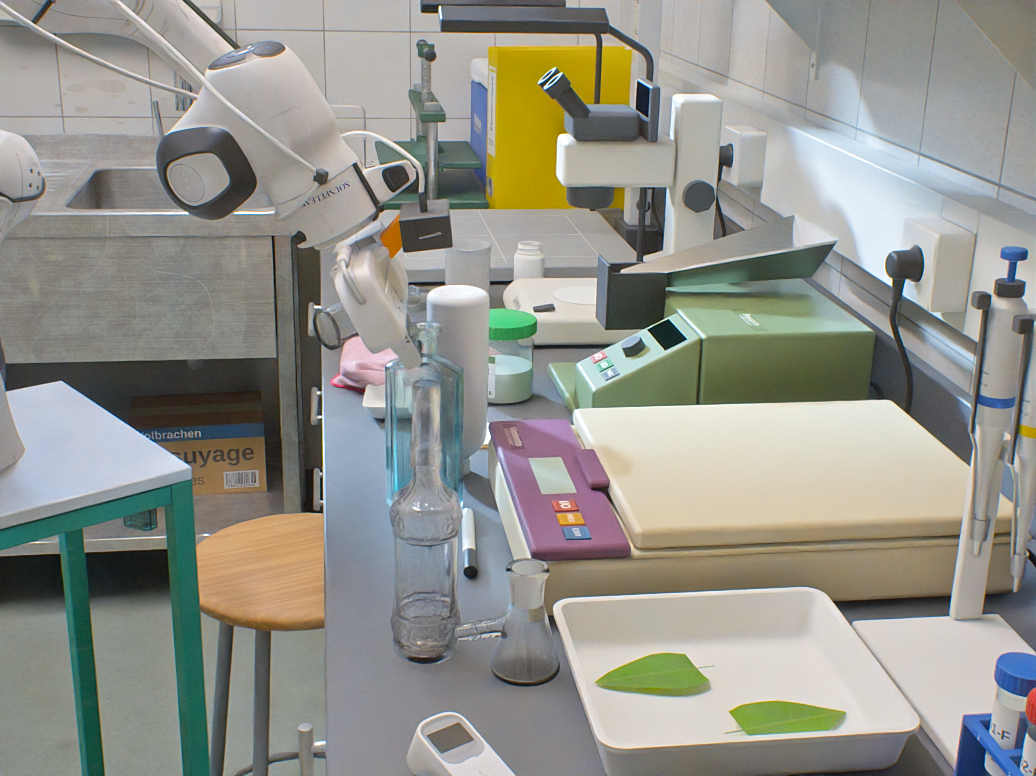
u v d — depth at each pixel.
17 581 3.058
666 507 1.149
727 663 1.062
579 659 1.063
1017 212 1.362
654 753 0.896
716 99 1.826
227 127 1.179
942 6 1.540
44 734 2.497
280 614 1.692
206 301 2.667
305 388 3.379
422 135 2.726
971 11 1.240
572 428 1.379
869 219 1.635
